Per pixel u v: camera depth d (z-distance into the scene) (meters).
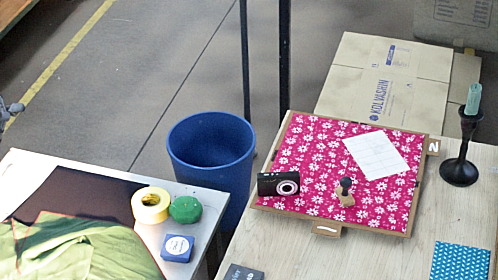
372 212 1.550
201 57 3.466
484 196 1.603
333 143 1.722
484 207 1.577
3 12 3.430
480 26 3.385
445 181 1.644
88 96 3.263
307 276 1.453
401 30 3.609
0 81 3.381
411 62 3.320
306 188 1.612
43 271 1.522
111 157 2.948
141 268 1.529
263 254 1.500
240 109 3.159
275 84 3.288
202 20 3.720
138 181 1.732
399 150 1.697
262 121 3.094
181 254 1.530
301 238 1.530
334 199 1.583
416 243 1.507
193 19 3.731
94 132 3.070
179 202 1.616
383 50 3.398
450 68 3.281
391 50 3.397
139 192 1.657
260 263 1.482
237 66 3.401
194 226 1.619
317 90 3.247
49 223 1.630
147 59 3.469
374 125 1.770
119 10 3.831
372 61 3.329
